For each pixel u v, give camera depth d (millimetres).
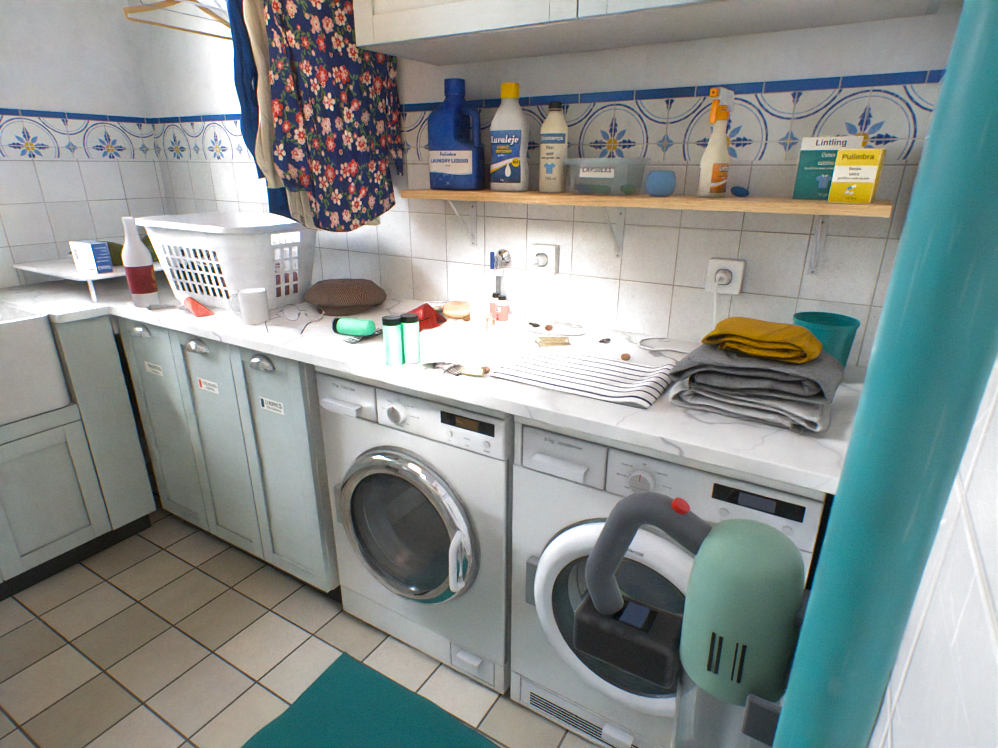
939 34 1140
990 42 109
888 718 347
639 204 1331
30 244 2234
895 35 1173
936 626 286
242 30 1455
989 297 120
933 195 121
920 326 127
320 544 1737
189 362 1828
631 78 1454
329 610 1872
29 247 2233
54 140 2237
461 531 1394
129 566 2076
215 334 1652
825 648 161
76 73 2264
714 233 1454
